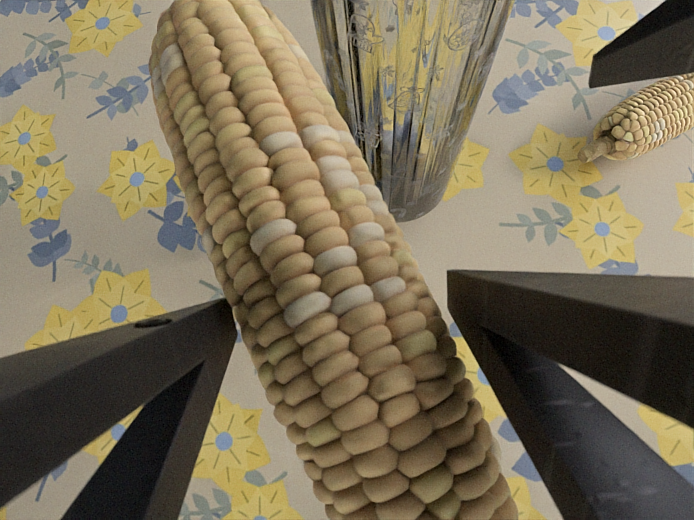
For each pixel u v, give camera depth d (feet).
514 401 0.239
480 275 0.268
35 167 1.357
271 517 1.060
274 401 0.288
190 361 0.253
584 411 0.216
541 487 1.023
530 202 1.190
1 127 1.407
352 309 0.269
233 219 0.300
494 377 0.262
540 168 1.210
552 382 0.232
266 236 0.285
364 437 0.246
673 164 1.180
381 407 0.253
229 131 0.315
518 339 0.223
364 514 0.249
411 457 0.243
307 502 1.061
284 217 0.294
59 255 1.277
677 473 0.186
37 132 1.388
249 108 0.322
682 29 0.265
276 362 0.283
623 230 1.150
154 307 1.213
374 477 0.249
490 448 0.281
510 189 1.204
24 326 1.234
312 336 0.266
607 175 1.189
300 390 0.266
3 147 1.387
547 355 0.196
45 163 1.357
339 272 0.273
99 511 0.200
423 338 0.271
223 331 0.307
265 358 0.295
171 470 0.222
